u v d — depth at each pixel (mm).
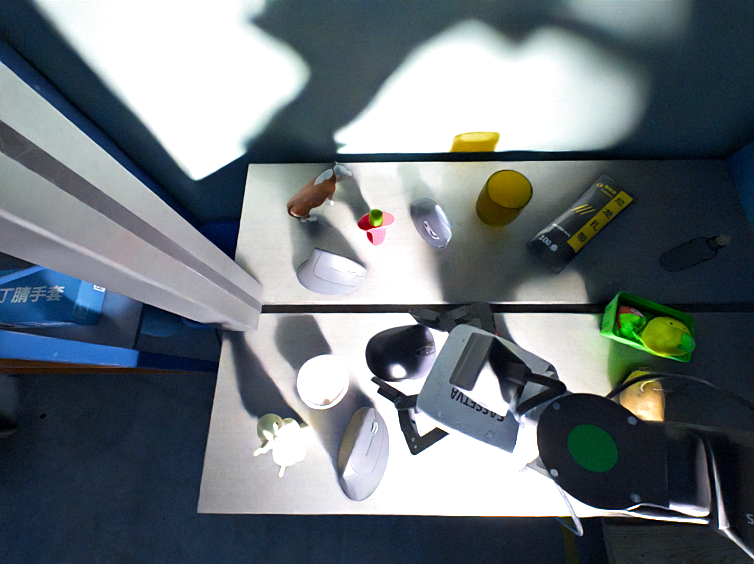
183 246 346
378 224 521
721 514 180
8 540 1119
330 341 552
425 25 450
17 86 187
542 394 203
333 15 438
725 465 184
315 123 618
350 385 528
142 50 484
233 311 464
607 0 420
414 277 587
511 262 593
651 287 573
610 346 542
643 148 682
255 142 667
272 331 559
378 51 485
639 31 457
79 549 1107
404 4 425
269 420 385
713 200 628
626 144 671
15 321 706
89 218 233
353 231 619
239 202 885
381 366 362
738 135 646
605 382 523
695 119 607
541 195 637
